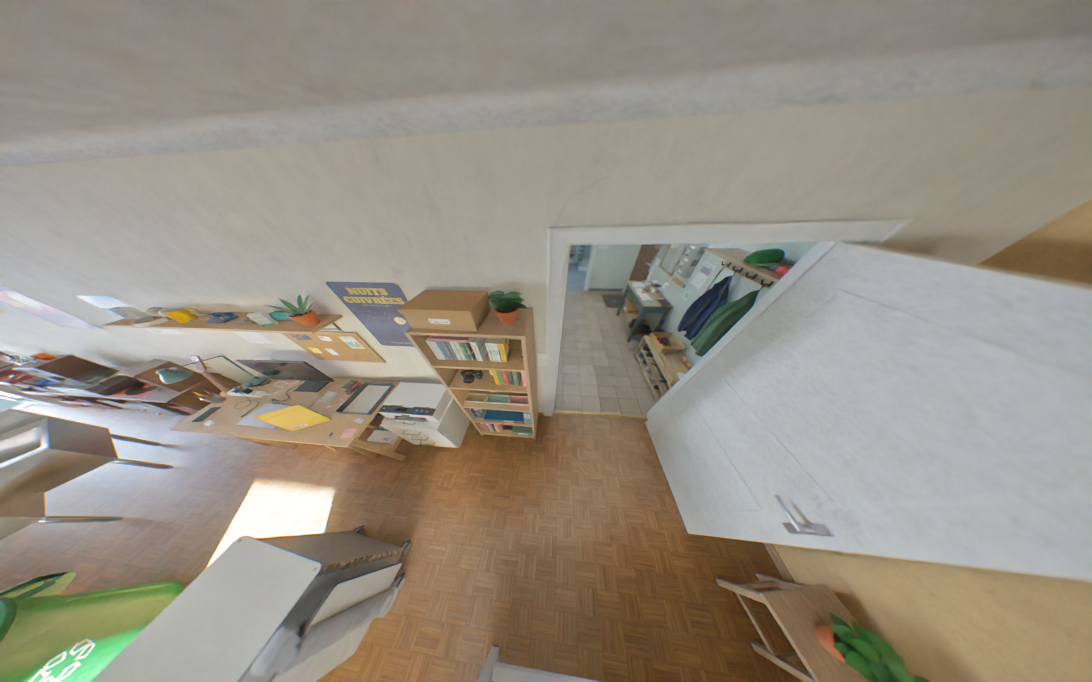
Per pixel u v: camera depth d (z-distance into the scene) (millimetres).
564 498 1652
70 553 1489
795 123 543
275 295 1220
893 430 609
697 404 1405
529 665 1078
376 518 1590
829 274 760
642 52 391
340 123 619
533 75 455
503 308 877
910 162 577
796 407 848
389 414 1576
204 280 1180
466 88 500
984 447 482
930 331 555
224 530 1564
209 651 704
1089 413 390
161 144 703
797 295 856
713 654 1086
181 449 2090
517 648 1120
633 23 319
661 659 1079
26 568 1435
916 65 453
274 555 888
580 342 3295
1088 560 387
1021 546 442
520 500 1651
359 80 445
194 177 775
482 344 1131
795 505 841
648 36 349
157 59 354
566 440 2029
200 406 2086
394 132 626
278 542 1009
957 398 516
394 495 1708
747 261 1434
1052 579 614
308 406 1655
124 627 1083
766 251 1351
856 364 686
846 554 1031
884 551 619
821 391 772
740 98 518
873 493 643
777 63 448
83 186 839
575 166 650
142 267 1148
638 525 1506
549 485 1727
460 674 1065
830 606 958
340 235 897
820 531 759
